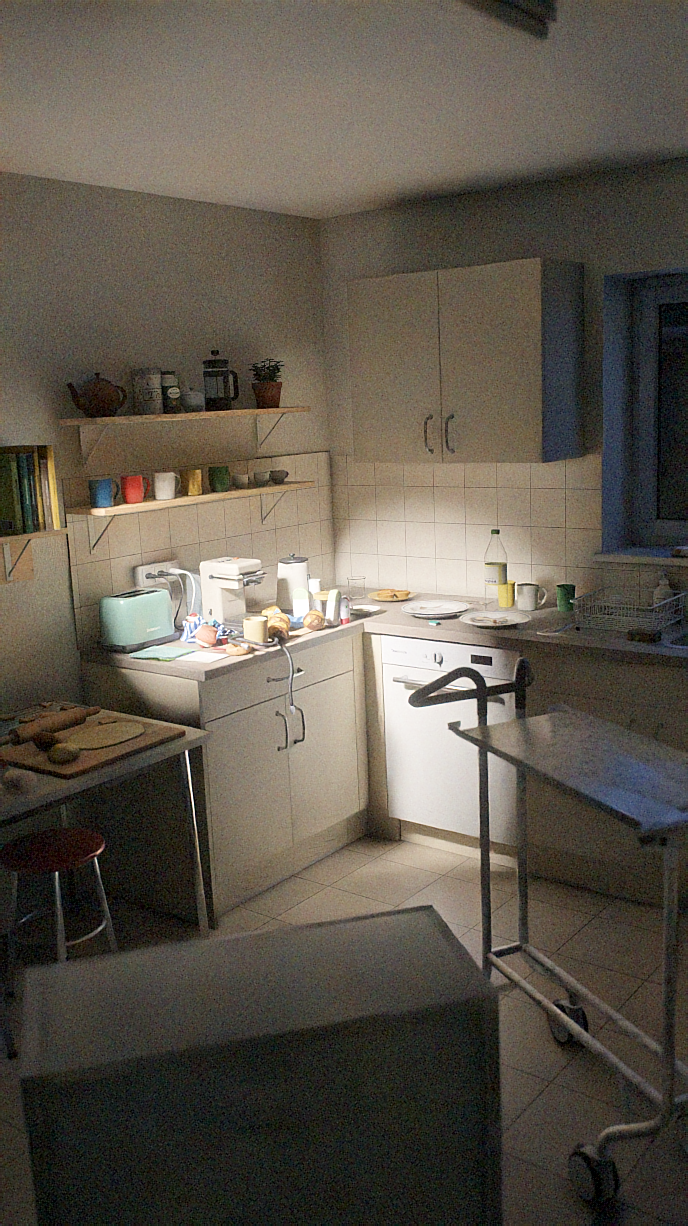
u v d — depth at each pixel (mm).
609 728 2709
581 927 3635
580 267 4027
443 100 2905
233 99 2804
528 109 3039
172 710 3663
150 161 3475
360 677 4259
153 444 4114
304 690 3997
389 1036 1814
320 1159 1823
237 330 4412
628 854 3716
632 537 4403
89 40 2304
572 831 3833
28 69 2482
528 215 4157
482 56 2537
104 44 2334
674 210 3825
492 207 4241
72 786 2965
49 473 3488
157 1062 1702
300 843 4159
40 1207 1697
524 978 3337
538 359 3867
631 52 2558
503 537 4459
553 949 3501
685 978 3296
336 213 4621
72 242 3753
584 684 3703
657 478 4311
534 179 4065
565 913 3736
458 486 4546
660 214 3857
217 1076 1751
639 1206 2392
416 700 2889
